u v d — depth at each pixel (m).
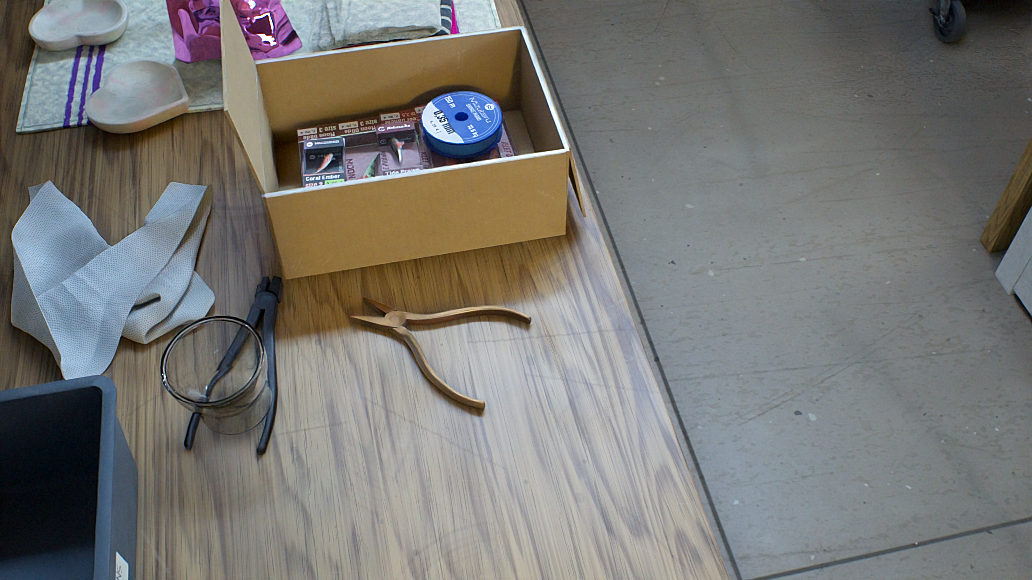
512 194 1.010
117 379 0.962
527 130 1.184
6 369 0.970
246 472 0.898
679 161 2.393
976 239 2.231
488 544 0.853
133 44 1.293
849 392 1.971
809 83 2.580
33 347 0.987
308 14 1.333
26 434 0.837
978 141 2.439
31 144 1.177
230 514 0.871
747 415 1.937
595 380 0.961
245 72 1.007
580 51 2.665
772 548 1.761
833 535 1.776
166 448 0.913
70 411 0.828
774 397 1.964
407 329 1.001
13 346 0.987
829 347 2.041
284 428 0.927
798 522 1.792
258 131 0.999
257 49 1.248
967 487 1.835
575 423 0.930
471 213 1.015
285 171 1.140
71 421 0.837
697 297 2.126
